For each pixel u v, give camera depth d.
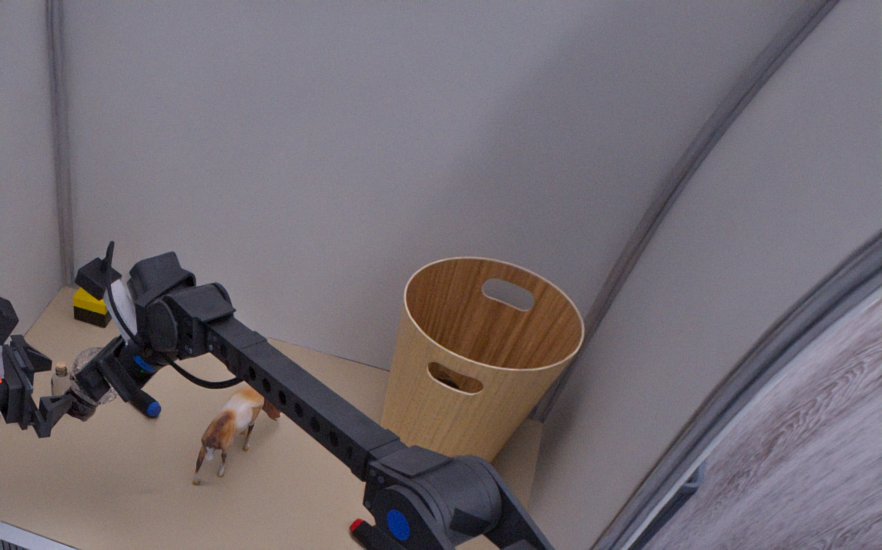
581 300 1.262
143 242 1.532
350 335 1.495
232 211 1.407
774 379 0.644
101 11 1.237
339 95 1.187
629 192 1.121
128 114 1.350
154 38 1.236
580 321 1.146
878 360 1.507
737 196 0.883
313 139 1.254
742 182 0.890
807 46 0.942
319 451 1.400
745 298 0.750
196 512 1.322
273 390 0.810
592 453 1.058
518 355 1.285
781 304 0.683
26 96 1.289
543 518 1.203
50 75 1.332
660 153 1.076
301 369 0.806
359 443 0.709
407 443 1.293
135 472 1.373
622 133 1.075
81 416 1.149
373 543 0.695
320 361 1.534
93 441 1.416
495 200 1.206
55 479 1.365
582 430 1.149
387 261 1.356
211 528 1.303
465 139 1.159
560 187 1.153
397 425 1.292
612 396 1.053
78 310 1.586
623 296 1.169
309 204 1.338
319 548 1.279
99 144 1.415
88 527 1.305
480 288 1.265
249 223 1.410
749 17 0.975
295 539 1.289
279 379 0.797
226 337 0.865
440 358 1.123
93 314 1.577
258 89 1.231
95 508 1.328
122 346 1.061
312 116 1.228
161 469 1.377
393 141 1.205
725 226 0.875
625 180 1.112
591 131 1.086
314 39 1.143
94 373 1.064
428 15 1.064
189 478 1.365
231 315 0.898
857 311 0.596
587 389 1.199
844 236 0.654
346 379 1.505
